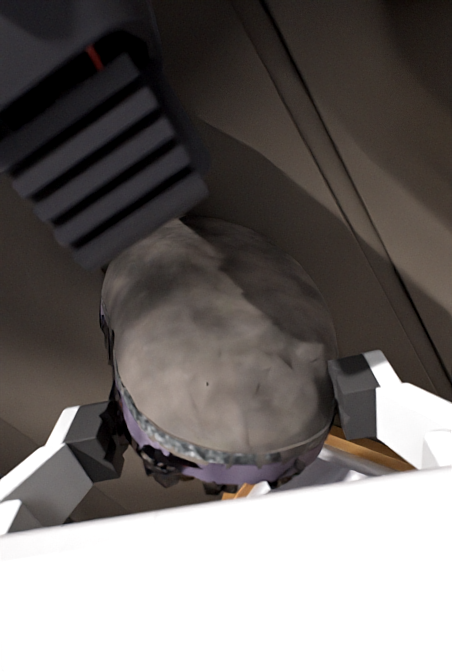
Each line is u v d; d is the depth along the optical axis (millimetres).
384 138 195
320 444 101
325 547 56
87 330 215
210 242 154
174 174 50
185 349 102
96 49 69
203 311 114
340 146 193
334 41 174
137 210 51
